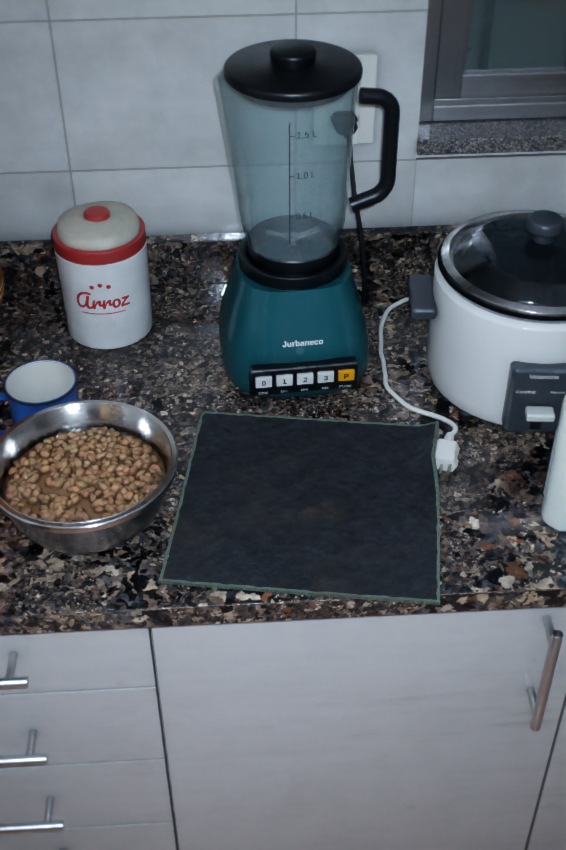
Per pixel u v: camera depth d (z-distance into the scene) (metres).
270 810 1.437
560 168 1.514
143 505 1.102
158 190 1.499
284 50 1.171
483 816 1.478
